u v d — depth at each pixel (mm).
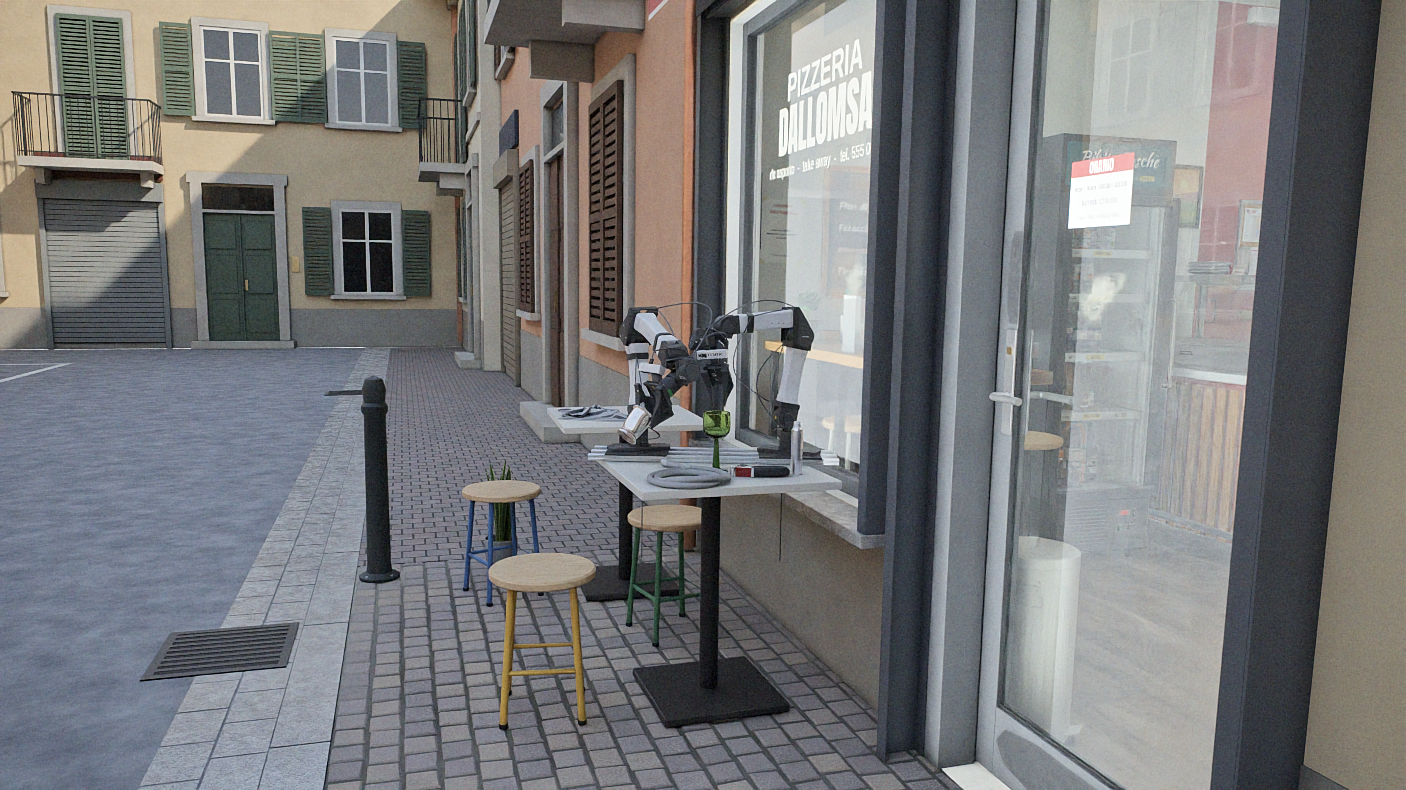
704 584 3026
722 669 3219
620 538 4146
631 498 4129
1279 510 1479
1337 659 1503
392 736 2785
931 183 2531
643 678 3137
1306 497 1491
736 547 4225
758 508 3947
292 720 2875
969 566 2582
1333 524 1503
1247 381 1489
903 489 2626
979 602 2606
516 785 2527
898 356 2537
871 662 3012
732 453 3124
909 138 2454
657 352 2929
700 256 4287
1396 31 1389
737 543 4210
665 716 2867
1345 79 1408
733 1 3903
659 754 2712
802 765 2650
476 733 2815
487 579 3890
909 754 2732
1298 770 1563
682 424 3865
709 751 2724
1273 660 1516
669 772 2614
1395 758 1418
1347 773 1491
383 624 3681
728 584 4236
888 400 2717
